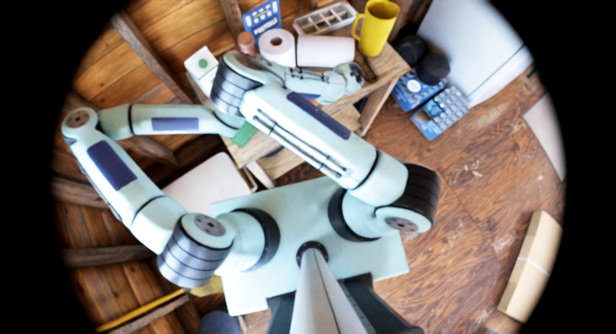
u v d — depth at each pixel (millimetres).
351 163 394
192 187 1303
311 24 1003
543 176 1720
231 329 1264
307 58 909
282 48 745
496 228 1634
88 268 1023
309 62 928
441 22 1481
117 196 402
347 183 414
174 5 815
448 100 1626
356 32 1036
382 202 420
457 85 1696
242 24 941
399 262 607
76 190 1078
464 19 1310
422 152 1755
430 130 1684
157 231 393
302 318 140
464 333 1480
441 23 1486
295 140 399
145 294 1326
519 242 1609
